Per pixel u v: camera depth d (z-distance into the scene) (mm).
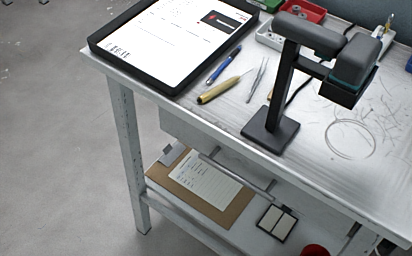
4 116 1863
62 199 1615
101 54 850
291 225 1237
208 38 898
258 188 781
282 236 1215
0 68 2049
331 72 558
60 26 2259
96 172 1694
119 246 1504
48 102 1921
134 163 1178
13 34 2209
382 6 911
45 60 2092
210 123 763
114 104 1003
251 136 733
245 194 1301
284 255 1186
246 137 743
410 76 853
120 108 998
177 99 797
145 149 1771
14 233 1525
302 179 695
